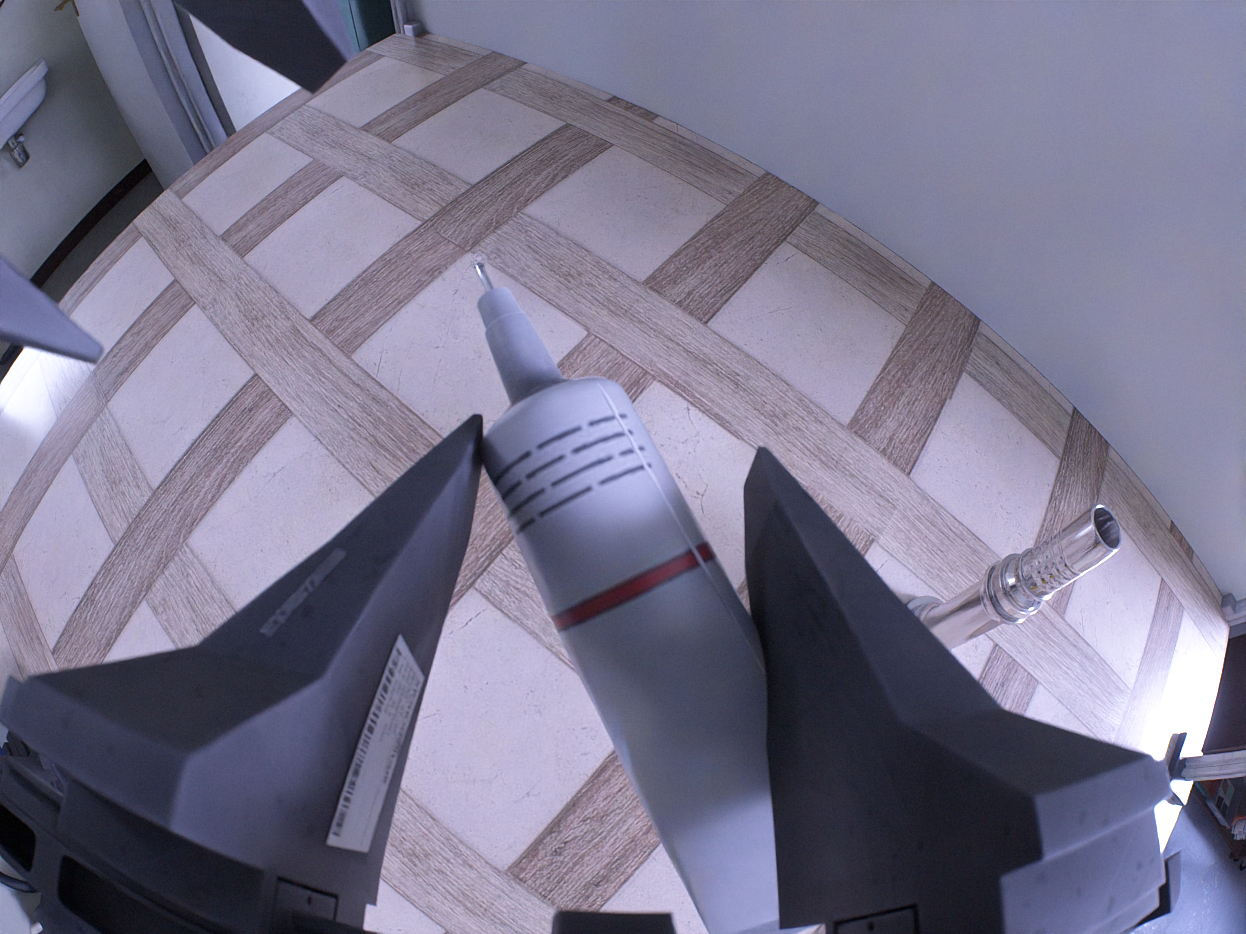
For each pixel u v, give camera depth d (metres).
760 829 0.091
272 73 0.838
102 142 1.207
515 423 0.089
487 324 0.104
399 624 0.070
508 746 0.306
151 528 0.330
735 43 0.380
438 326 0.397
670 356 0.399
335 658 0.053
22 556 0.306
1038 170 0.293
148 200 1.449
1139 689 0.328
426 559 0.077
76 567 0.312
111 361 0.376
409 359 0.387
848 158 0.410
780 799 0.081
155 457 0.349
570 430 0.088
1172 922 0.729
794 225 0.455
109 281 0.408
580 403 0.089
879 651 0.063
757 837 0.091
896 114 0.345
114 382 0.369
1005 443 0.396
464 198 0.444
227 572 0.326
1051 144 0.269
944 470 0.383
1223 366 0.253
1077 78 0.212
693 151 0.482
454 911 0.266
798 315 0.420
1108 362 0.357
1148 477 0.387
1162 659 0.337
